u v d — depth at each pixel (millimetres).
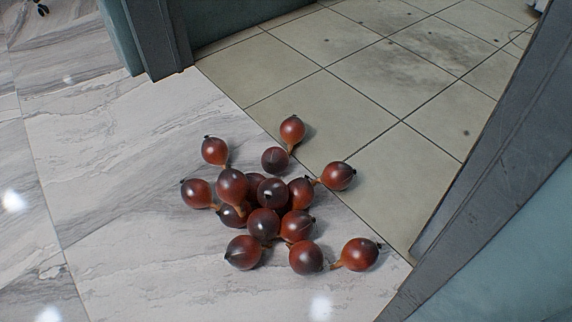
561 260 219
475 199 260
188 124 960
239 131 937
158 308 629
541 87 252
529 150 201
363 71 1107
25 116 1010
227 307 631
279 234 714
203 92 1052
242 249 637
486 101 1006
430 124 942
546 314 252
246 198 749
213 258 697
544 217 217
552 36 284
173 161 871
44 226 746
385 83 1065
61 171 856
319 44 1219
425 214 754
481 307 322
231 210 695
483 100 1009
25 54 1273
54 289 647
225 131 938
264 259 695
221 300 640
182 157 880
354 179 823
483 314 325
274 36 1263
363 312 619
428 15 1373
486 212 256
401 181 816
